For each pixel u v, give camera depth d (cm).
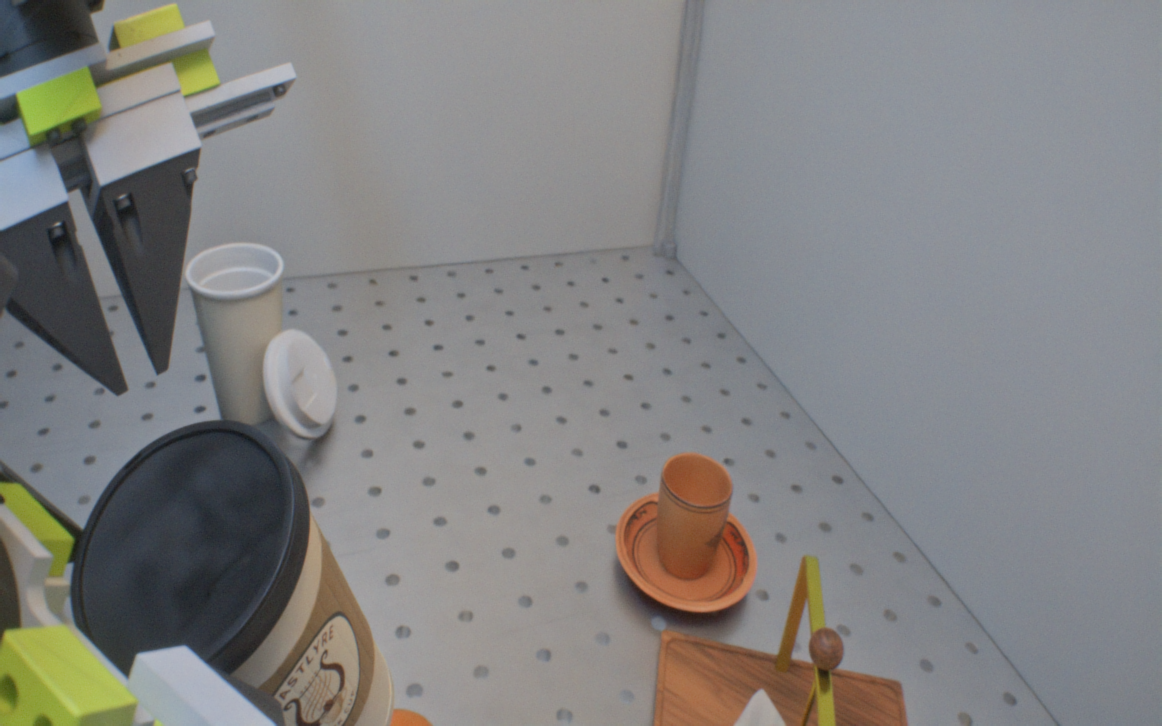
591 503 80.3
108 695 18.7
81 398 83.9
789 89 93.1
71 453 77.6
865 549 79.4
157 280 32.6
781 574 75.8
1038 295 64.8
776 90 95.4
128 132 31.3
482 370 95.3
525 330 102.8
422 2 97.7
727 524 77.5
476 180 109.8
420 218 109.3
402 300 105.2
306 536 30.6
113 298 98.6
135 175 31.5
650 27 109.6
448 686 63.3
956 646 71.3
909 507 81.0
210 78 34.4
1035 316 65.3
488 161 109.3
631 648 67.7
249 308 77.2
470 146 107.5
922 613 73.9
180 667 22.5
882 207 80.8
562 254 119.5
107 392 85.2
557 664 65.8
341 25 95.5
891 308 80.9
